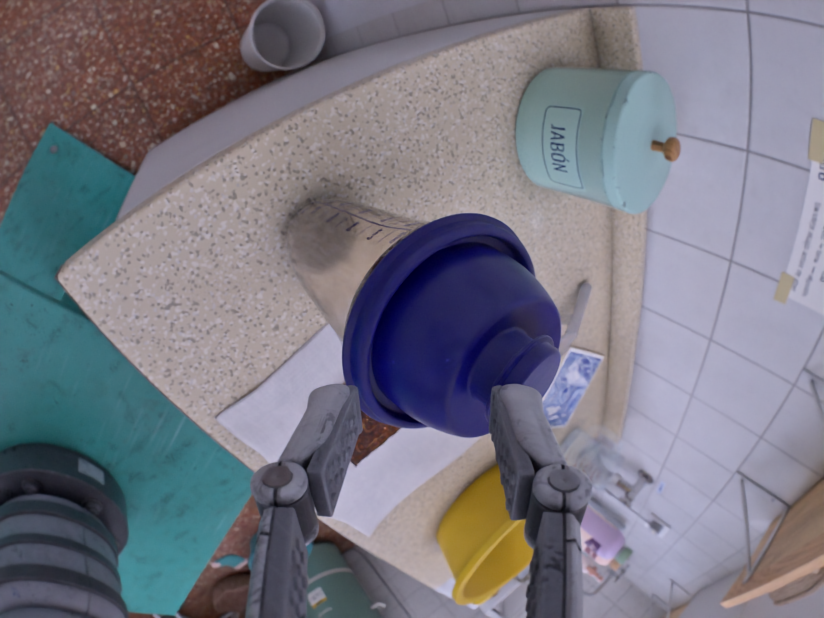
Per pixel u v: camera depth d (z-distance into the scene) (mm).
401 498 490
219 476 475
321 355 327
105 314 213
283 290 285
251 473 505
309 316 307
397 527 521
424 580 676
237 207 241
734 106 298
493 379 126
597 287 562
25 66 540
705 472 660
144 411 382
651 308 579
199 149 309
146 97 775
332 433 89
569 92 296
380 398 166
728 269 418
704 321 497
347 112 256
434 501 546
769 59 233
